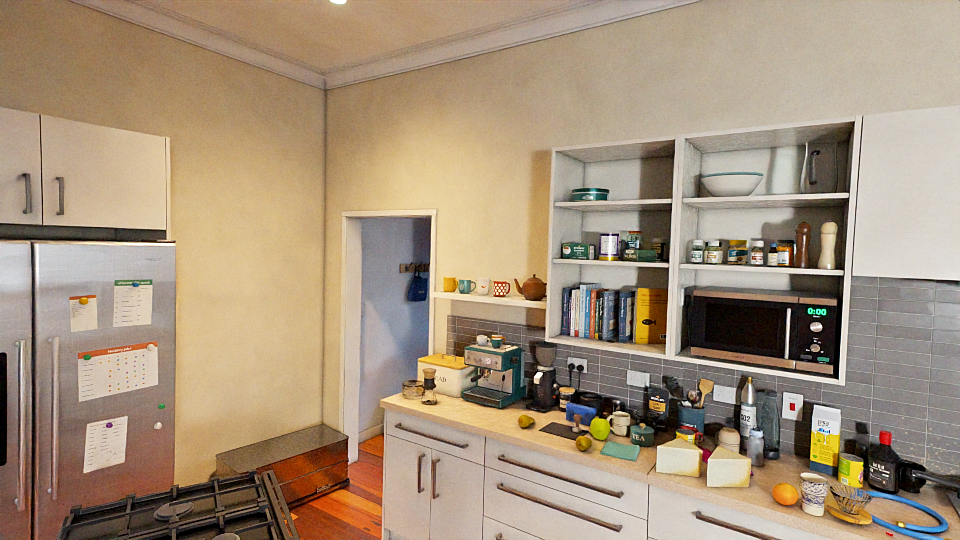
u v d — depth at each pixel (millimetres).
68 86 2648
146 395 2346
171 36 3037
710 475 1911
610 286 2681
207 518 1580
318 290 4006
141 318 2311
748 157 2304
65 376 2095
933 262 1679
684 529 1951
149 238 2609
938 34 1962
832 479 2020
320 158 3963
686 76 2463
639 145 2259
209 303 3292
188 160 3144
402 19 2910
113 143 2307
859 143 1778
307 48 3392
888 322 2052
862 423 2107
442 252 3350
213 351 3330
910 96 2008
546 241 2910
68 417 2112
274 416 3734
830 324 1847
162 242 2374
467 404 2797
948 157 1655
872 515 1724
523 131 2980
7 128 2019
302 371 3919
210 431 3343
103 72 2768
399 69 3502
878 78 2060
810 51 2184
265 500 1666
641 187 2577
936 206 1673
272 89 3595
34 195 2092
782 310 1929
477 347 2838
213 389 3344
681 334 2240
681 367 2497
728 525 1828
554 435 2374
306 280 3907
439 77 3329
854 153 1786
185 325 3175
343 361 3922
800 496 1868
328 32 3124
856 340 2109
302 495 3399
